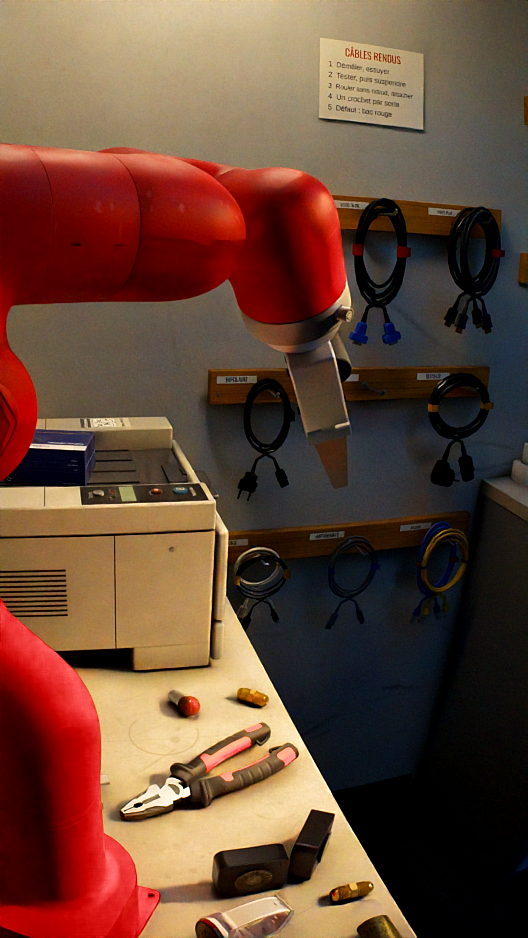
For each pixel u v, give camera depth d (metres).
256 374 1.279
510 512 1.342
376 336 1.334
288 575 1.311
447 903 1.181
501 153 1.310
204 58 1.169
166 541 0.810
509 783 1.226
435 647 1.525
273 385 1.247
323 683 1.481
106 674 0.838
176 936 0.440
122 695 0.797
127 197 0.347
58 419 1.128
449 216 1.291
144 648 0.834
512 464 1.460
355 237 1.230
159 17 1.139
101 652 0.860
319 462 1.363
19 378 0.327
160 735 0.726
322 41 1.196
